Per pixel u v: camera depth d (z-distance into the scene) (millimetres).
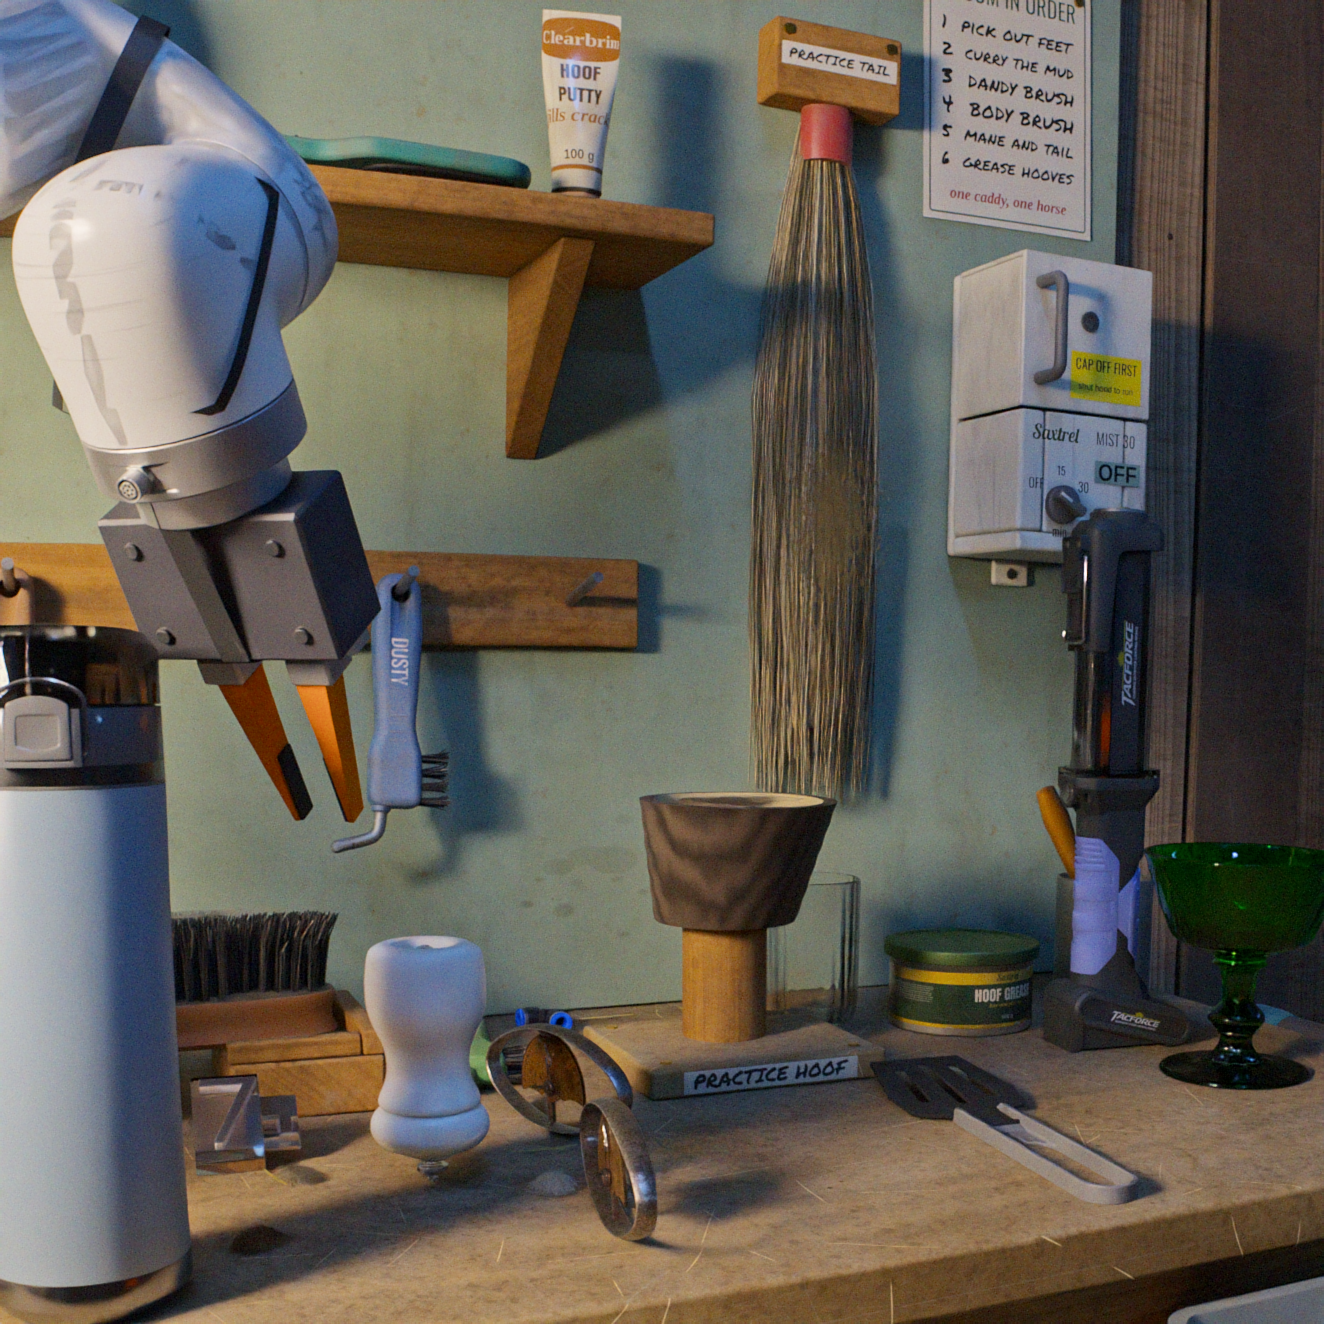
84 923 550
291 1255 663
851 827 1246
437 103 1018
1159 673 1386
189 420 514
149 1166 580
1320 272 1410
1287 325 1399
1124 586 1041
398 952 731
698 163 1111
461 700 1089
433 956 731
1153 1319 810
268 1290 624
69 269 478
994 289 1168
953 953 1098
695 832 935
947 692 1270
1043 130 1236
